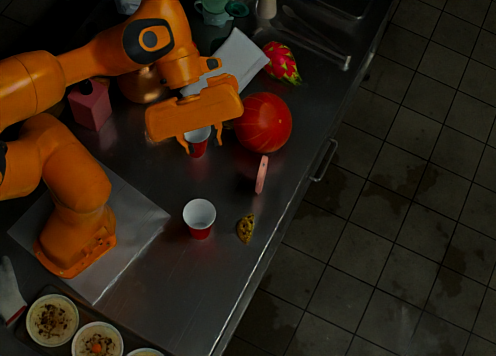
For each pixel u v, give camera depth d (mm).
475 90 3014
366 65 2794
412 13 3187
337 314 2544
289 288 2579
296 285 2586
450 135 2905
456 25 3171
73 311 1625
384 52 3076
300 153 1893
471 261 2659
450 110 2960
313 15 2106
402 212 2737
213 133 1907
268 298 2559
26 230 1744
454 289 2606
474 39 3141
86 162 1413
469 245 2689
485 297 2597
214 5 1988
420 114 2942
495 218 2745
